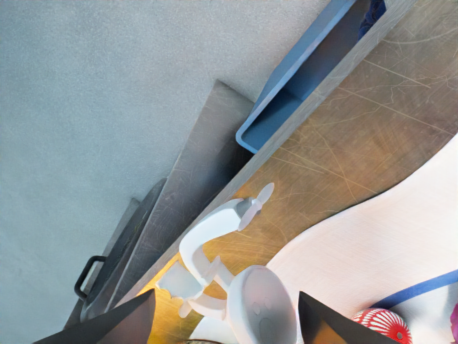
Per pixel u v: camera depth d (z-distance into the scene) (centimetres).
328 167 30.2
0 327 276.8
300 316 20.3
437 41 23.4
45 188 179.0
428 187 29.3
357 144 28.6
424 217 31.0
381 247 33.8
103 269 131.3
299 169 30.9
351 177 30.4
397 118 26.8
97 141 156.9
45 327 260.7
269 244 36.3
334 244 34.5
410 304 37.4
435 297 36.2
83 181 171.5
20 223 198.3
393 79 25.3
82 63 137.6
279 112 120.6
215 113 120.2
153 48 129.4
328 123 28.1
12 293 242.7
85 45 133.3
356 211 31.9
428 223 31.3
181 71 132.4
